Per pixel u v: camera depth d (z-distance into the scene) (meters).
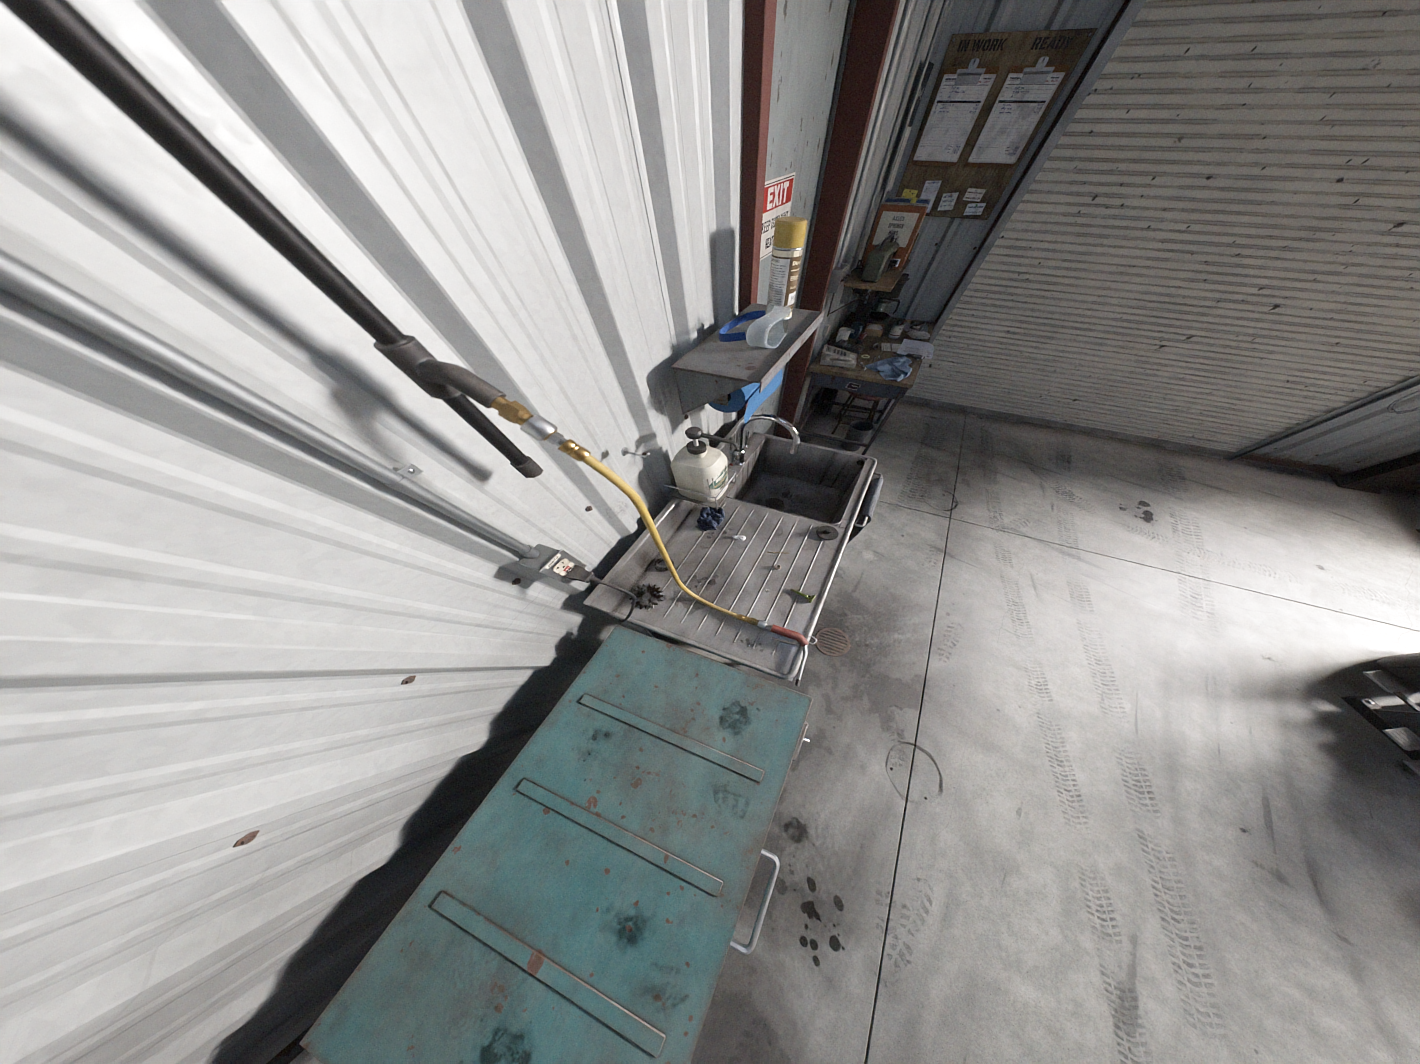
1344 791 1.270
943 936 1.051
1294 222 1.468
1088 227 1.679
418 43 0.246
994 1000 0.976
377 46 0.231
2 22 0.146
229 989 0.450
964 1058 0.917
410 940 0.507
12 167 0.158
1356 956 1.025
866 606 1.737
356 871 0.529
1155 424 2.412
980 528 2.053
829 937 1.050
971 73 1.407
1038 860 1.156
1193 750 1.351
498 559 0.520
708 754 0.649
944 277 2.095
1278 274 1.605
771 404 2.037
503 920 0.519
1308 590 1.790
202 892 0.369
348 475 0.300
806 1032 0.943
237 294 0.225
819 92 0.927
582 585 0.759
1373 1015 0.959
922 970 1.010
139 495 0.227
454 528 0.415
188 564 0.257
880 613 1.714
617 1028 0.457
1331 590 1.790
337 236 0.252
